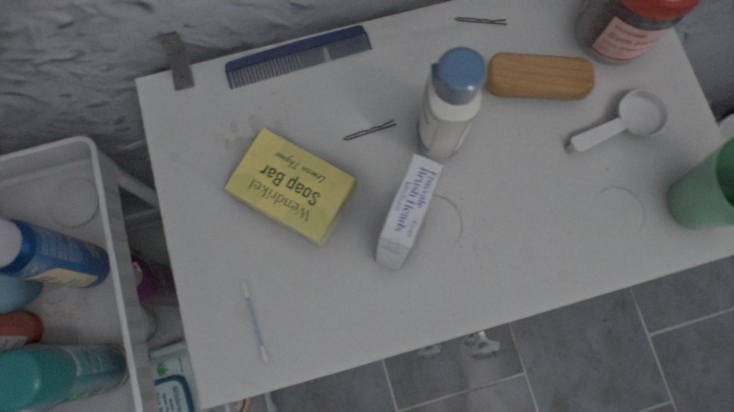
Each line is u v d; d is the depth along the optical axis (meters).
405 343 0.464
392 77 0.519
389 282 0.475
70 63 0.495
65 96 0.544
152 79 0.516
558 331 1.268
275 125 0.507
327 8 0.525
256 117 0.509
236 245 0.481
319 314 0.469
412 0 0.552
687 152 0.505
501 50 0.527
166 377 0.829
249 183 0.458
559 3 0.539
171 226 0.484
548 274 0.478
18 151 0.566
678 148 0.506
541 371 1.248
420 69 0.521
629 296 1.288
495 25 0.533
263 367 0.458
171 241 0.481
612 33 0.476
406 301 0.472
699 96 0.518
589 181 0.498
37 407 0.418
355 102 0.513
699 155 0.505
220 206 0.489
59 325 0.576
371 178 0.496
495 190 0.495
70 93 0.541
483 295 0.474
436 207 0.491
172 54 0.520
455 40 0.529
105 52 0.494
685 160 0.504
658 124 0.504
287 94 0.514
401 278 0.476
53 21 0.436
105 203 0.555
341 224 0.486
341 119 0.509
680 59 0.527
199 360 0.459
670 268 0.481
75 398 0.469
